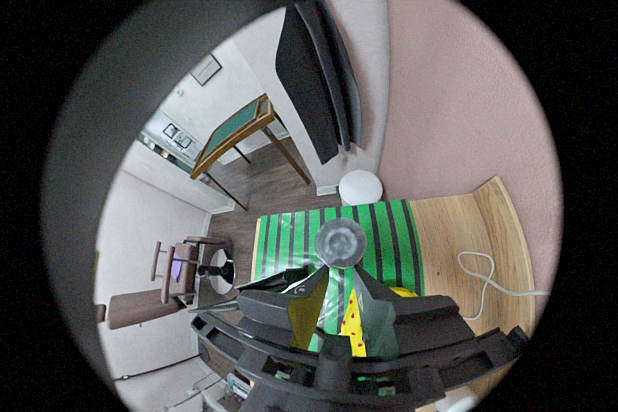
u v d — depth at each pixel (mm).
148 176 826
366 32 162
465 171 139
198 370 686
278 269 225
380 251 172
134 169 683
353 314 132
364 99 396
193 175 846
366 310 57
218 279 1218
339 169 862
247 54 245
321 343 144
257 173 1702
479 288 74
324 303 173
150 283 805
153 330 614
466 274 95
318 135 483
